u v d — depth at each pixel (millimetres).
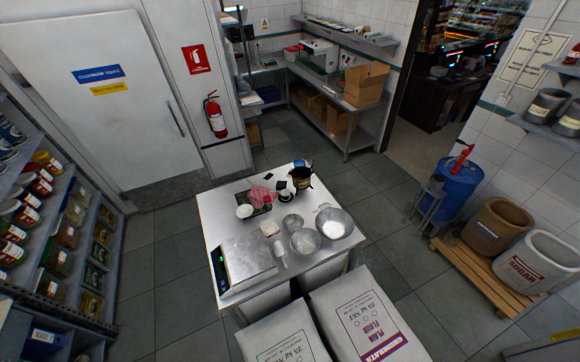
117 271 2225
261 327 1346
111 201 2562
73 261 1841
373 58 2955
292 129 4123
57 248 1845
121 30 1742
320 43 3545
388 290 2077
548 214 1818
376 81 2644
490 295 1912
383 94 2980
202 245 2501
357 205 2800
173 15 1873
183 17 1908
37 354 1415
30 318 1309
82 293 1783
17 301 1380
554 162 1683
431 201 2285
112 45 1773
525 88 1691
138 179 2549
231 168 3099
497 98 1865
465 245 2245
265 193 1839
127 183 2524
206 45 2100
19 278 1360
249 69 2867
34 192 1765
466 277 2127
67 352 1467
